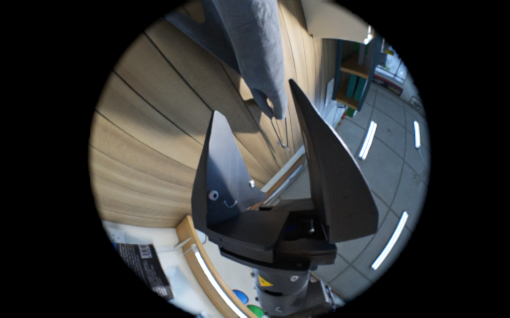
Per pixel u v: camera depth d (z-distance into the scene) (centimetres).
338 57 39.4
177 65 11.9
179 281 15.1
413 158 65.9
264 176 72.2
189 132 23.3
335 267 74.6
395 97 123.9
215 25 9.4
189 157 27.3
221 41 12.9
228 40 13.2
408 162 73.5
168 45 7.6
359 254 67.5
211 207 5.2
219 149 6.5
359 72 36.4
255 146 45.7
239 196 7.9
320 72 41.6
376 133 134.7
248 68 12.8
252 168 55.2
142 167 17.0
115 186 10.7
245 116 32.6
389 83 118.4
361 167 129.9
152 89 11.2
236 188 7.7
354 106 60.7
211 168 5.7
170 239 31.1
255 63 11.9
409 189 57.7
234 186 7.5
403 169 78.5
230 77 21.3
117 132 8.6
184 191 32.5
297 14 13.0
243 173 8.9
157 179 22.1
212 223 5.0
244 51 10.2
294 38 20.8
